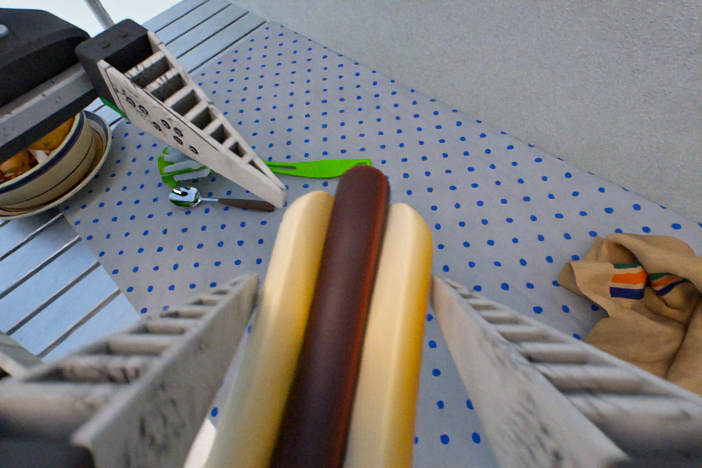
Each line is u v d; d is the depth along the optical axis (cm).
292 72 60.3
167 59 15.4
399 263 12.3
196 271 43.2
